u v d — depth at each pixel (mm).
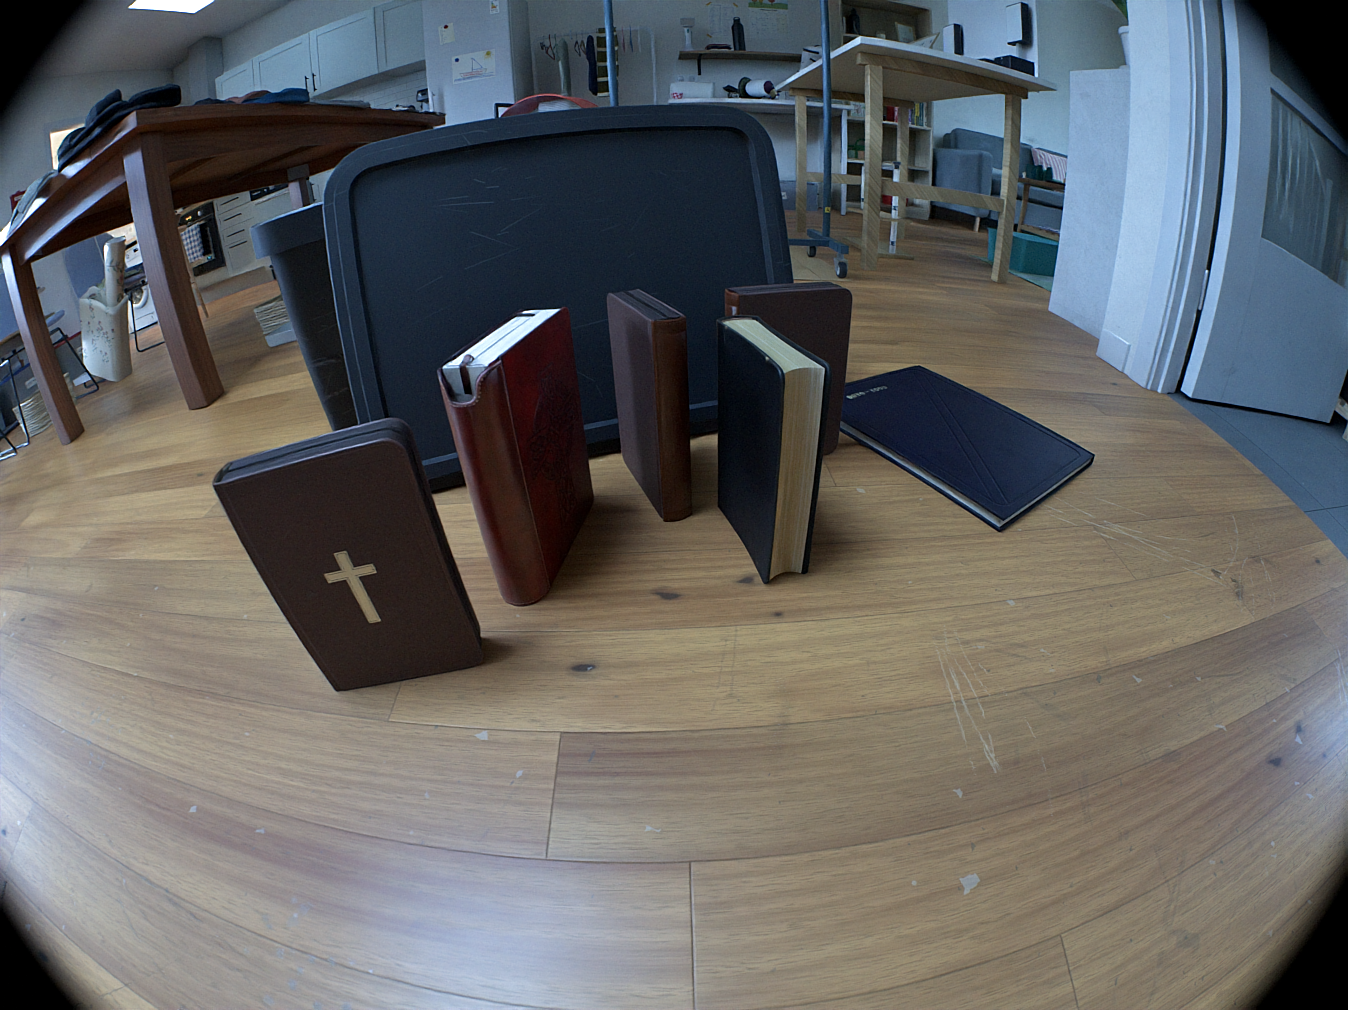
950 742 324
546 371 429
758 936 235
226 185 1629
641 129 546
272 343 1377
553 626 439
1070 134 979
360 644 359
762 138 583
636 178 568
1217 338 699
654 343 439
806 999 200
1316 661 271
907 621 420
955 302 1286
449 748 343
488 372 343
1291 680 270
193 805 272
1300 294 578
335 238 489
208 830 258
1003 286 1535
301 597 322
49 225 647
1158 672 330
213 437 842
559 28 2913
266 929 210
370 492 299
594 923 245
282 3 2330
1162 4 394
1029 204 2871
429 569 342
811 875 262
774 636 420
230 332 1815
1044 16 2473
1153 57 502
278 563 302
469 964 219
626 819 302
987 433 638
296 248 509
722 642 418
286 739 337
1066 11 2379
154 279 798
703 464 634
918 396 731
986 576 453
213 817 268
